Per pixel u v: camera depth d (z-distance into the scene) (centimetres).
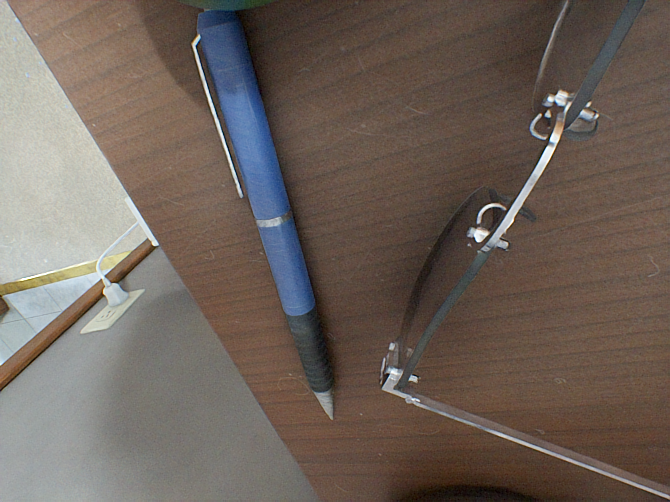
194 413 48.5
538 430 14.9
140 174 13.1
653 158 9.7
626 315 11.9
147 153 12.6
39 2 11.0
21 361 74.3
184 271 14.7
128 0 10.5
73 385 63.7
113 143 12.7
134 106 11.9
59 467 49.0
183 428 47.0
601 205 10.5
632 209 10.4
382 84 10.2
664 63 8.8
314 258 13.2
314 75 10.4
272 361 16.1
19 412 62.7
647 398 13.2
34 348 76.8
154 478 42.4
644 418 13.6
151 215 13.8
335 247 12.9
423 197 11.4
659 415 13.4
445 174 11.0
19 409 63.5
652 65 8.8
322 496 20.2
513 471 16.3
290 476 37.0
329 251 13.0
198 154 12.3
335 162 11.5
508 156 10.4
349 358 15.1
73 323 84.0
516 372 13.8
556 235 11.2
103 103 12.1
